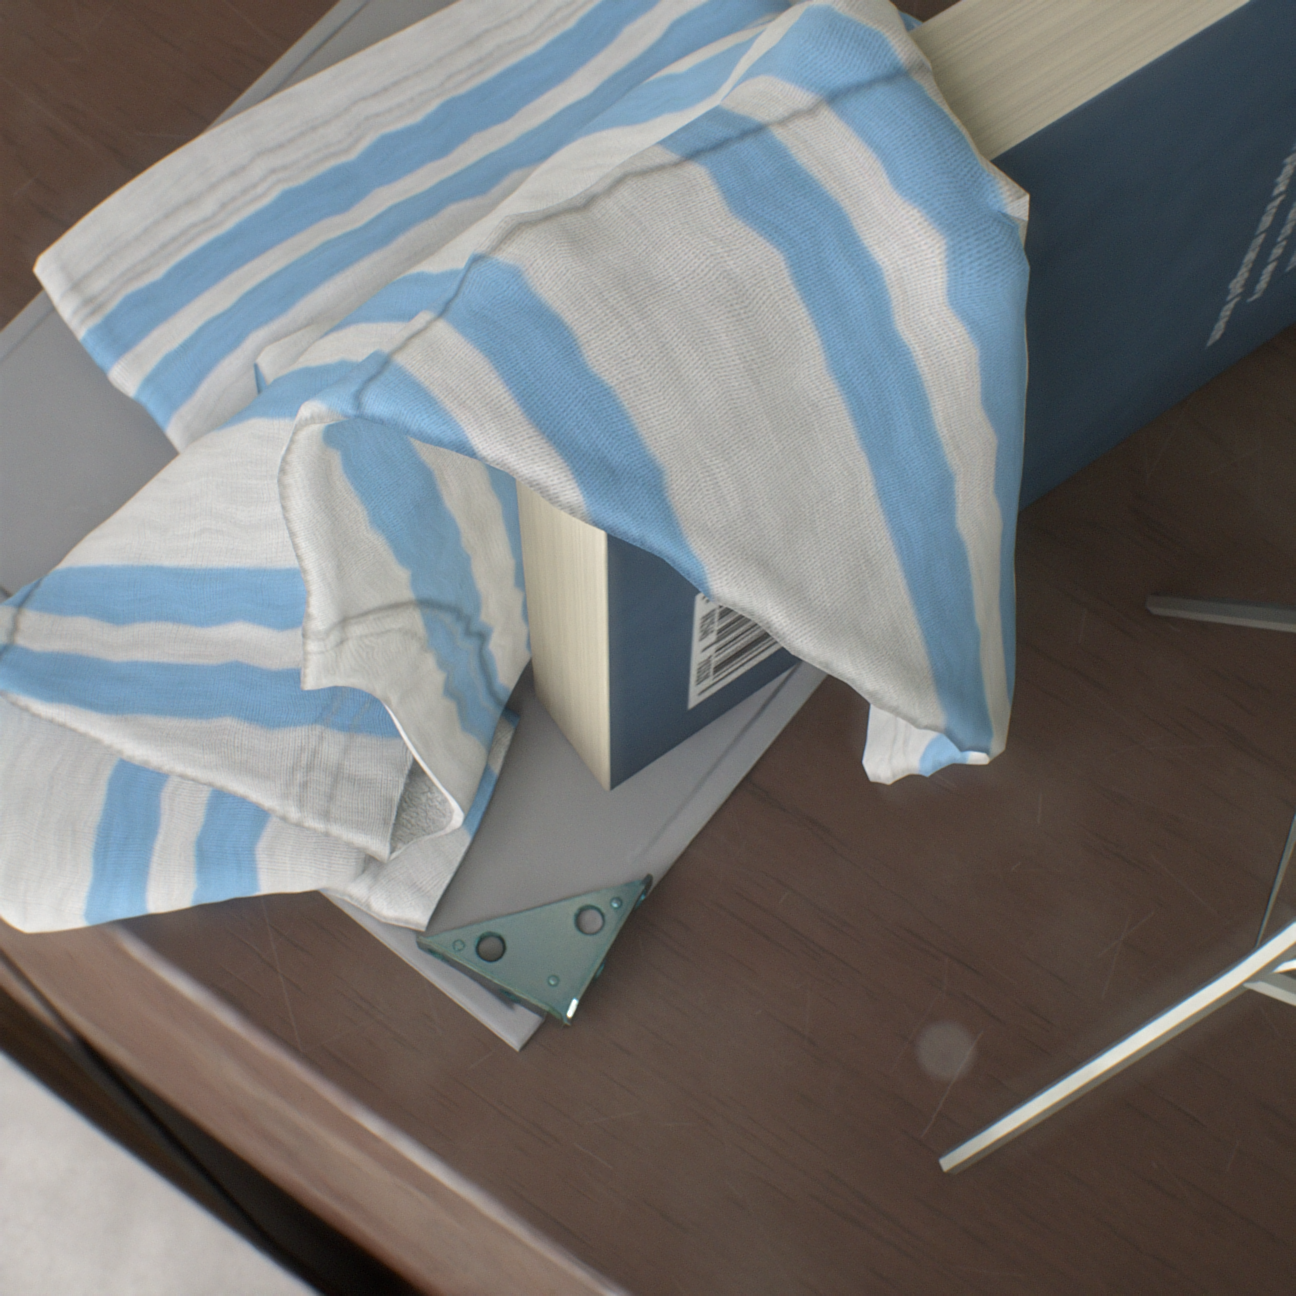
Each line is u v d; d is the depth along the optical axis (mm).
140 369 529
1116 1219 468
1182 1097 478
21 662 489
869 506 364
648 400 341
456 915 489
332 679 418
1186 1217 469
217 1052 632
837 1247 466
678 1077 478
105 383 535
